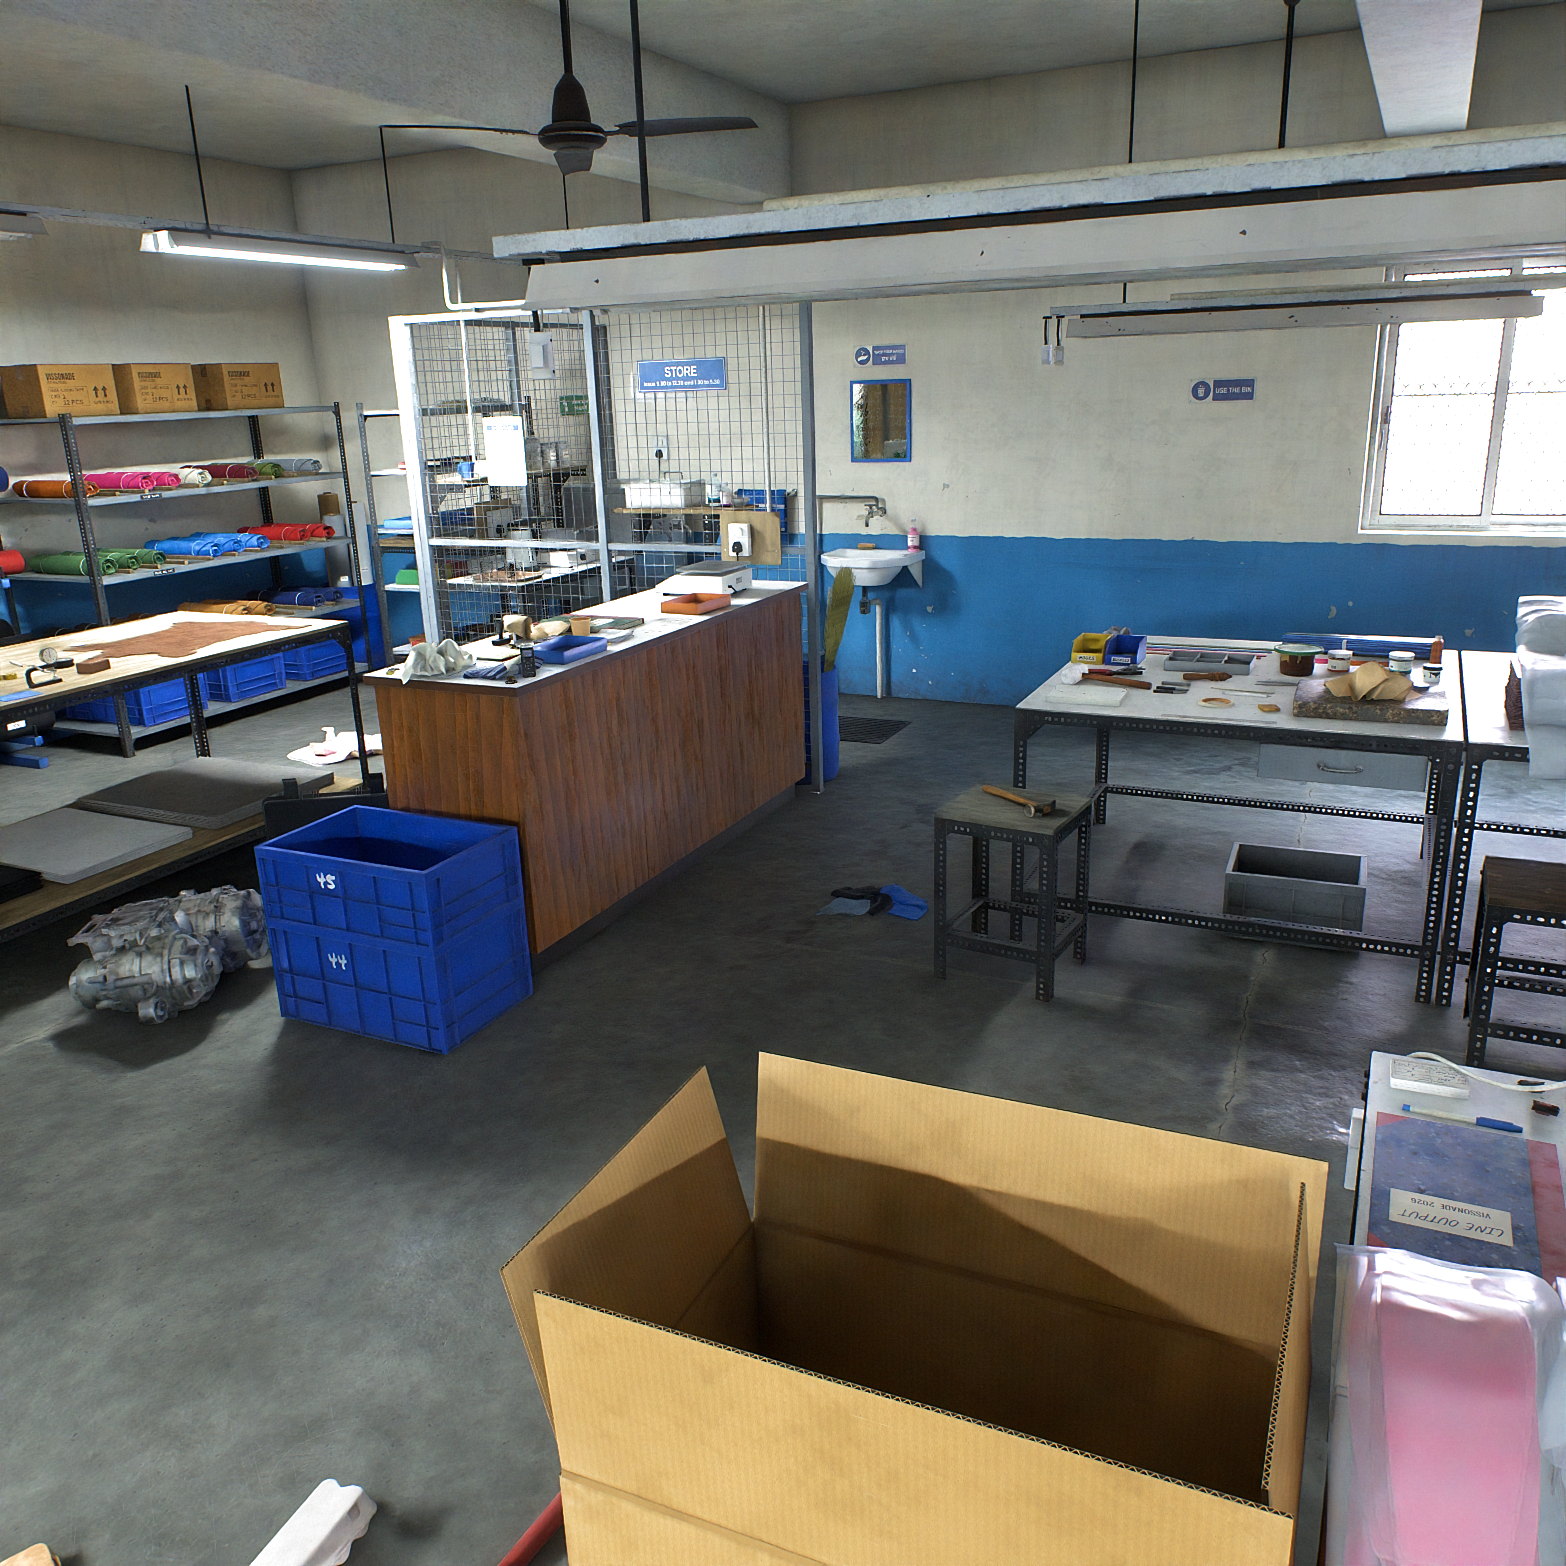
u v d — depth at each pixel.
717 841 5.041
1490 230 1.193
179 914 3.958
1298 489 6.156
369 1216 2.876
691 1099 1.423
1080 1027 3.592
